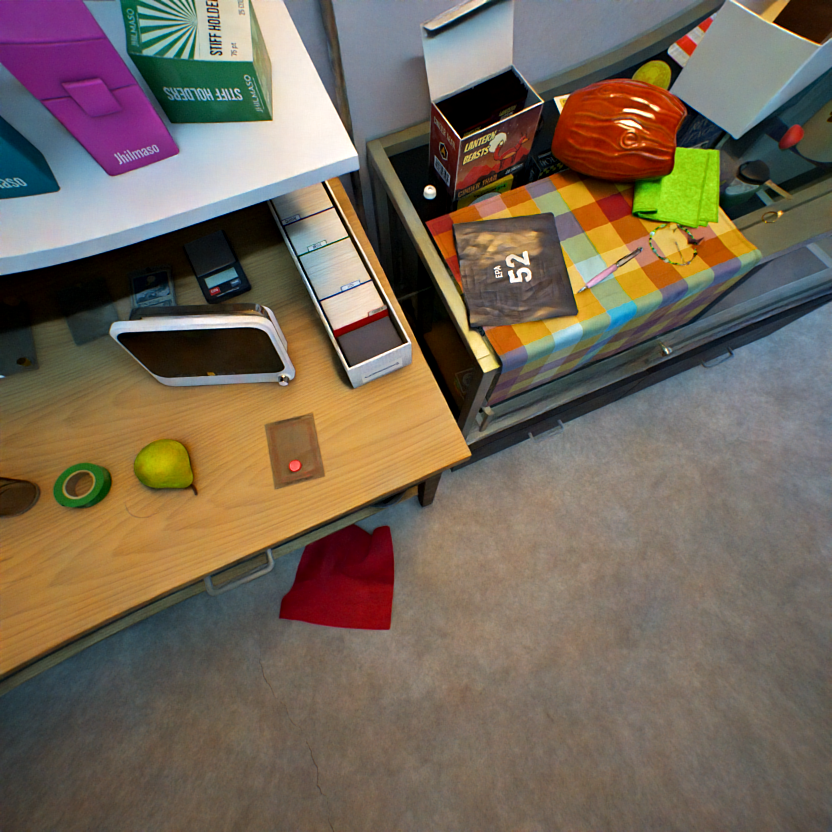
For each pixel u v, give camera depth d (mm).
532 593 1489
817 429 1666
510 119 715
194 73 480
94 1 567
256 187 500
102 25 560
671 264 772
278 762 1353
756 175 812
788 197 803
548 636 1450
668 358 1336
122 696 1408
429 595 1486
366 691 1402
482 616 1467
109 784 1359
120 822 1339
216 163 510
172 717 1389
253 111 517
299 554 1525
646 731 1381
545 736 1370
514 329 734
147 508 694
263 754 1358
